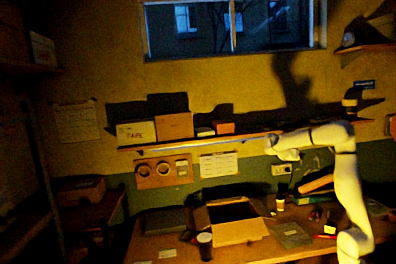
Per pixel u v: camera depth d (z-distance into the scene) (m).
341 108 1.835
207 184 1.804
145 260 1.266
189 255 1.275
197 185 1.795
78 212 1.408
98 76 1.560
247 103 1.728
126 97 1.609
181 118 1.443
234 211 1.556
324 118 1.624
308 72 1.746
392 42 1.520
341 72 1.780
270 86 1.727
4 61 0.946
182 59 1.612
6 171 1.260
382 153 1.961
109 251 1.257
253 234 1.221
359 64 1.787
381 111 1.887
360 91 1.830
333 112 1.832
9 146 1.303
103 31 1.514
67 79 1.539
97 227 1.227
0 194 0.773
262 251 1.253
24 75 1.401
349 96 1.825
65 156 1.627
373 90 1.843
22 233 0.756
